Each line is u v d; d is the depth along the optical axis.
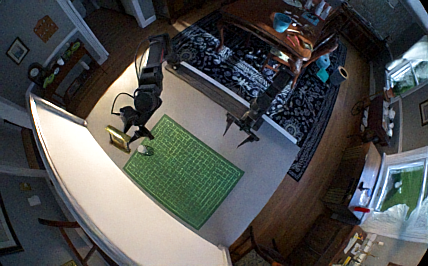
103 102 0.958
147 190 0.825
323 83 2.002
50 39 0.933
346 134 1.810
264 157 0.881
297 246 1.345
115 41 2.185
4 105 0.497
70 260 0.389
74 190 0.361
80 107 1.872
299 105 1.893
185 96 0.965
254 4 1.375
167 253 0.441
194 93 0.971
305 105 1.896
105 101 0.959
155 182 0.838
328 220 1.236
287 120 1.839
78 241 0.598
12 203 0.258
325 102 1.920
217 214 0.802
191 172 0.856
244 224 0.786
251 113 0.532
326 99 1.933
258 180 0.849
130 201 0.624
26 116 0.889
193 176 0.850
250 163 0.872
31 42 0.672
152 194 0.820
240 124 0.645
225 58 2.044
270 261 0.774
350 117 1.881
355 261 0.586
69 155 0.487
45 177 0.742
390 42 1.302
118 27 2.294
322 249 0.978
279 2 1.432
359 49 2.135
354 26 1.793
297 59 1.278
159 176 0.847
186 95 0.967
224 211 0.806
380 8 0.914
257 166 0.868
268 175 0.856
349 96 1.978
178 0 1.857
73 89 1.670
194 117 0.933
